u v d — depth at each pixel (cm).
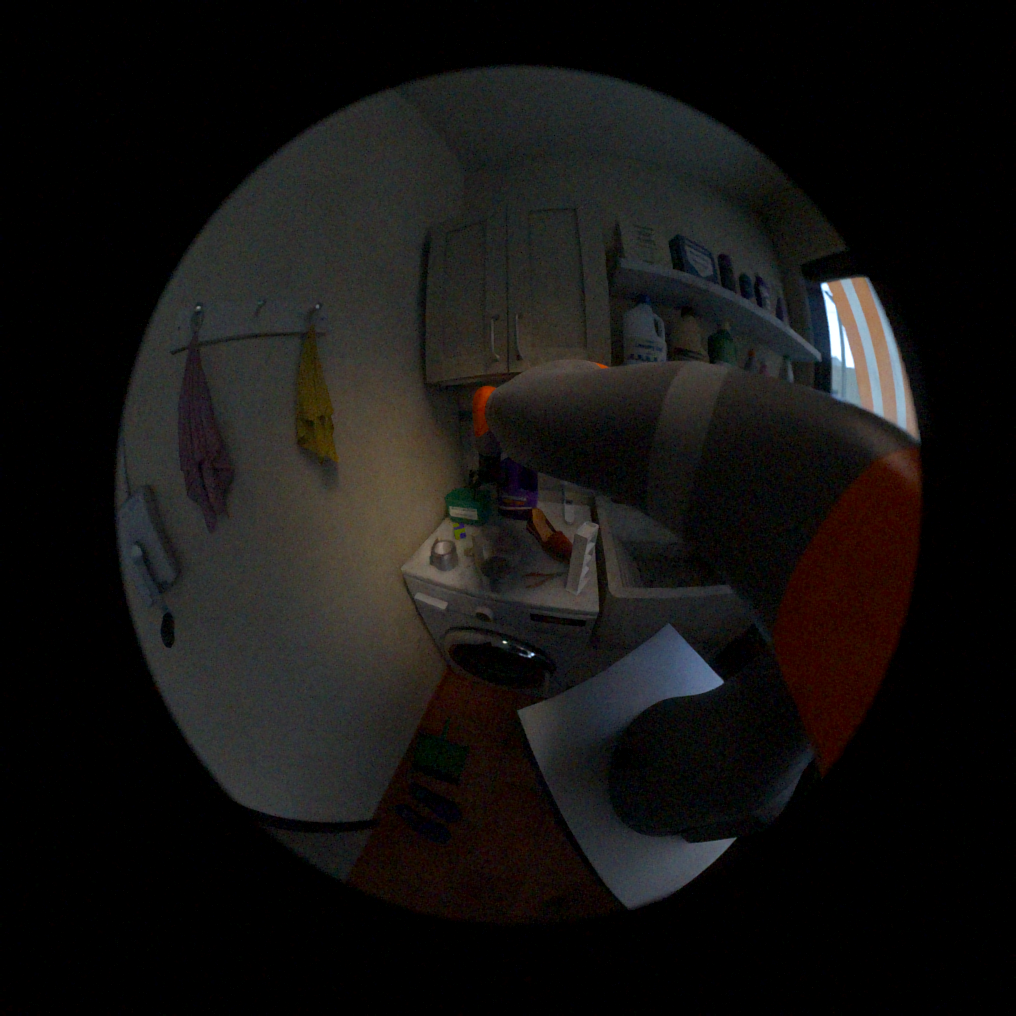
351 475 43.5
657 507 12.6
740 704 5.9
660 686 23.1
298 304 15.9
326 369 29.9
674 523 11.6
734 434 6.4
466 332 54.1
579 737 18.8
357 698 34.7
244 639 10.7
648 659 28.7
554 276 41.5
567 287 42.3
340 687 30.6
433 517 84.3
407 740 48.9
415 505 72.2
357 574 45.4
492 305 48.4
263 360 14.5
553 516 86.4
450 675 93.1
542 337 50.7
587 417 14.8
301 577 28.2
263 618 16.6
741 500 6.2
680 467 9.6
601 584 57.9
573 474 18.7
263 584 18.5
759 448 5.1
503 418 21.9
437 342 56.3
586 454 16.0
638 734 15.0
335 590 37.4
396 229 27.7
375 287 33.5
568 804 9.2
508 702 80.8
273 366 17.1
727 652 72.8
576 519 83.8
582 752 16.4
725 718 6.1
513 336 51.5
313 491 32.5
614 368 14.0
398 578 62.9
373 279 31.5
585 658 65.3
